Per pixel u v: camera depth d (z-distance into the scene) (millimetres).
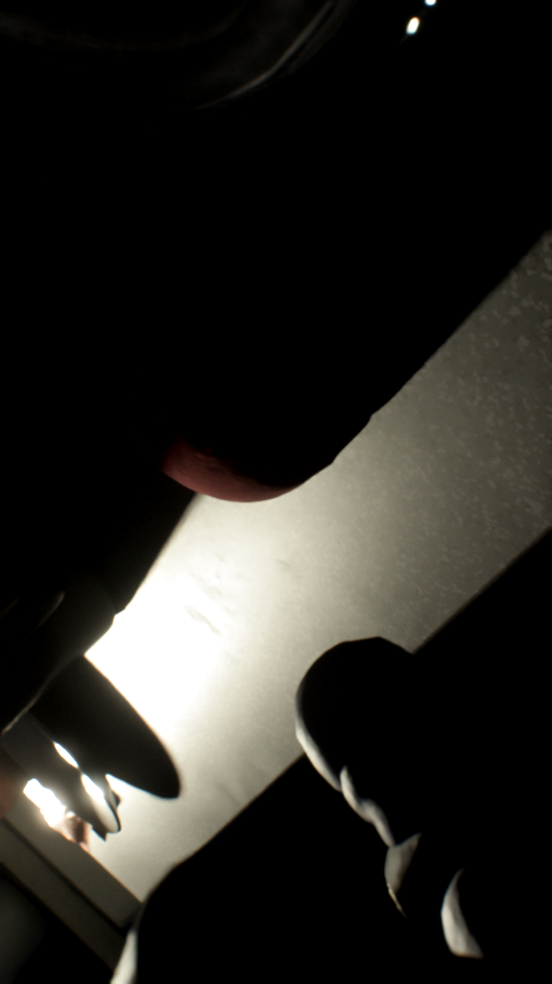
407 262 134
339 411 148
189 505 227
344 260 142
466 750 61
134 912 1033
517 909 53
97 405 224
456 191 121
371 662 70
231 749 327
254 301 136
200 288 135
